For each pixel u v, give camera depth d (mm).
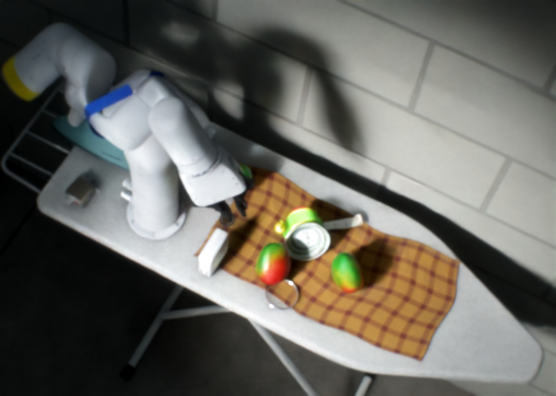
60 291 2970
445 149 2061
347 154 2247
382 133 2120
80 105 1934
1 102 2871
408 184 2224
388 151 2162
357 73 2001
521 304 2397
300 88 2133
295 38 2005
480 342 2046
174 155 1701
